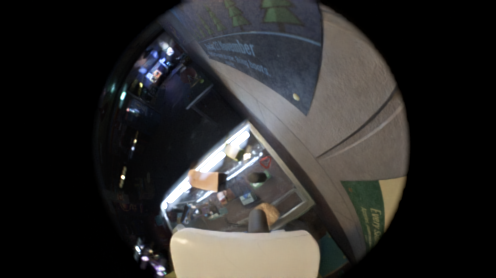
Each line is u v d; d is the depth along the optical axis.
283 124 0.216
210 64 0.363
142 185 1.565
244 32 0.063
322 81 0.055
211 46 0.160
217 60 0.231
